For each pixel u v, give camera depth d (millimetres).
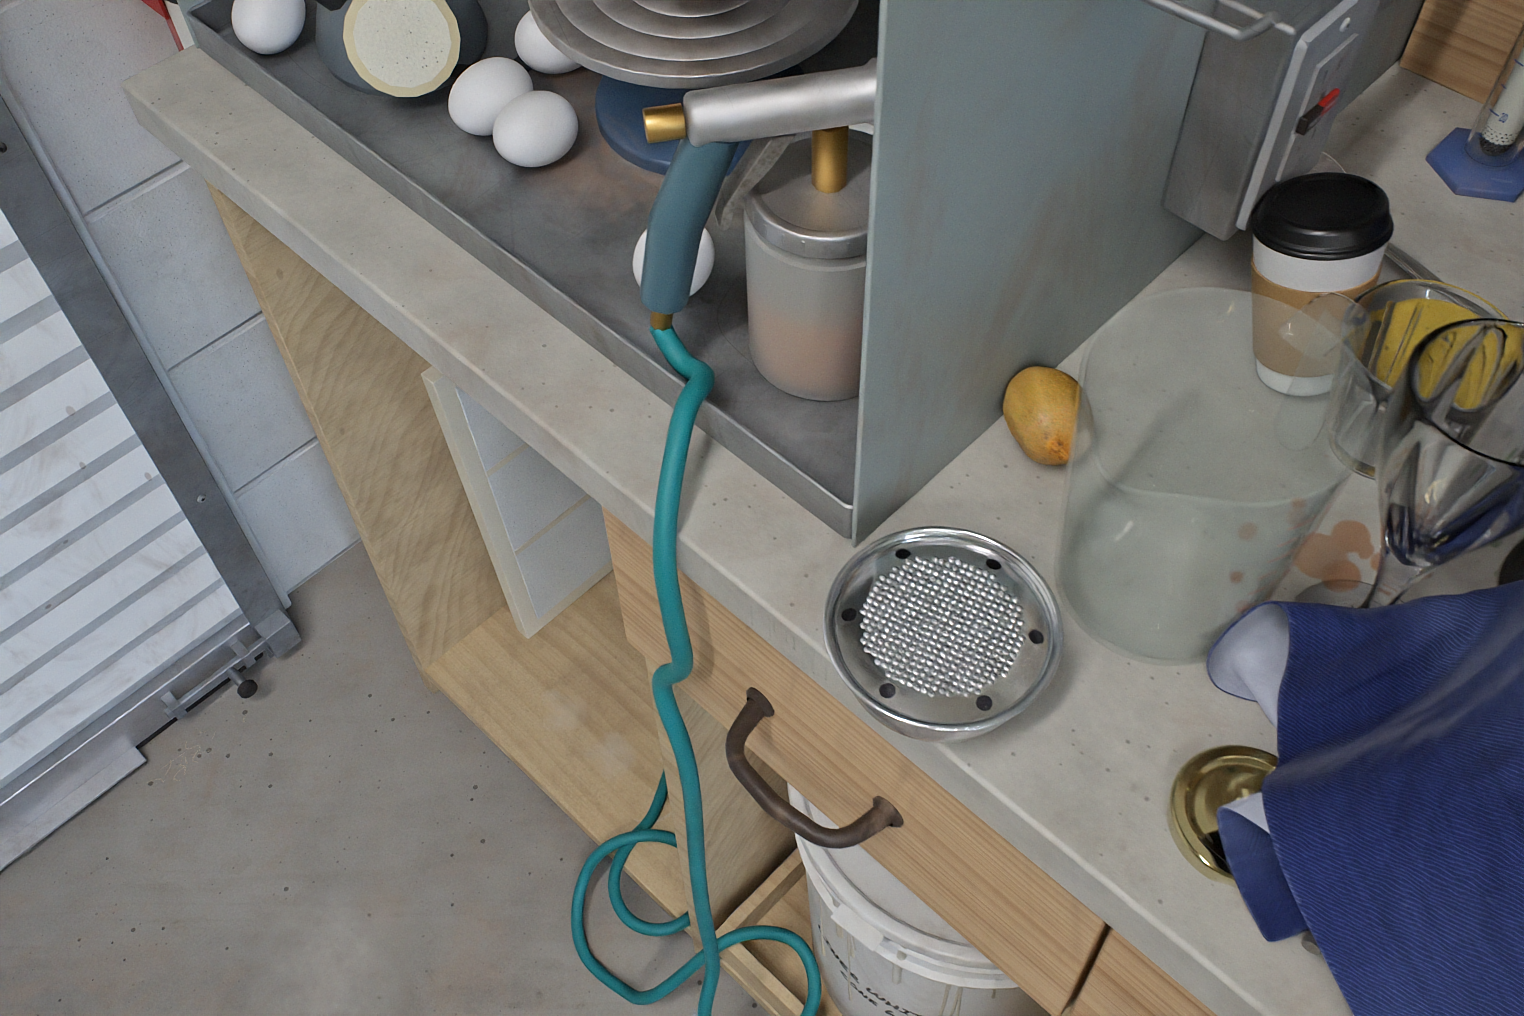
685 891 1339
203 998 1462
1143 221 769
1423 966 546
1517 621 626
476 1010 1447
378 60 908
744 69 798
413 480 1406
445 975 1469
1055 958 730
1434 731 590
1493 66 903
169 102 956
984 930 779
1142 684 681
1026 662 647
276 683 1675
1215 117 710
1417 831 558
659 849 1482
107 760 1594
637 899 1511
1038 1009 1197
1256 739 663
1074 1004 754
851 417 777
